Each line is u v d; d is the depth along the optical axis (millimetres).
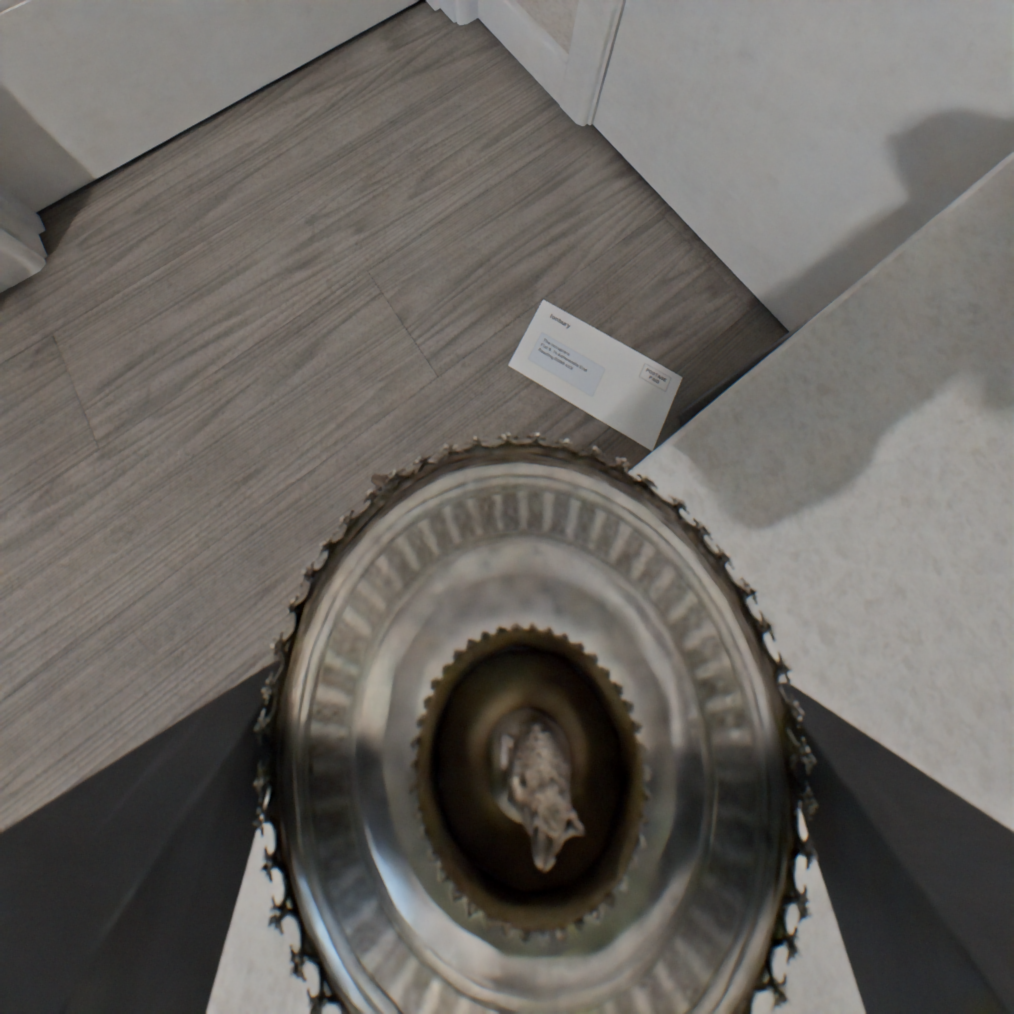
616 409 1034
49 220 1203
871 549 228
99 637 906
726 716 88
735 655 93
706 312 1104
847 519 232
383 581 98
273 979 182
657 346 1079
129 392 1058
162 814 75
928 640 216
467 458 113
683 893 80
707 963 79
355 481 992
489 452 113
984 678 211
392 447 1014
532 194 1212
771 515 233
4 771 842
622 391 1046
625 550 98
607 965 77
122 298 1131
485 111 1298
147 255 1168
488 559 97
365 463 1004
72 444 1023
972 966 58
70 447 1021
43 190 1175
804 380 255
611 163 1240
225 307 1121
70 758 847
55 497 989
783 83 816
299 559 946
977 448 243
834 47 727
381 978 79
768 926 81
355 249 1167
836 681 211
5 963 58
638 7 975
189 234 1185
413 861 82
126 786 79
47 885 65
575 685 82
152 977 67
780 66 806
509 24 1306
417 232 1180
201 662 891
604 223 1183
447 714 82
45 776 839
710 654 92
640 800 75
